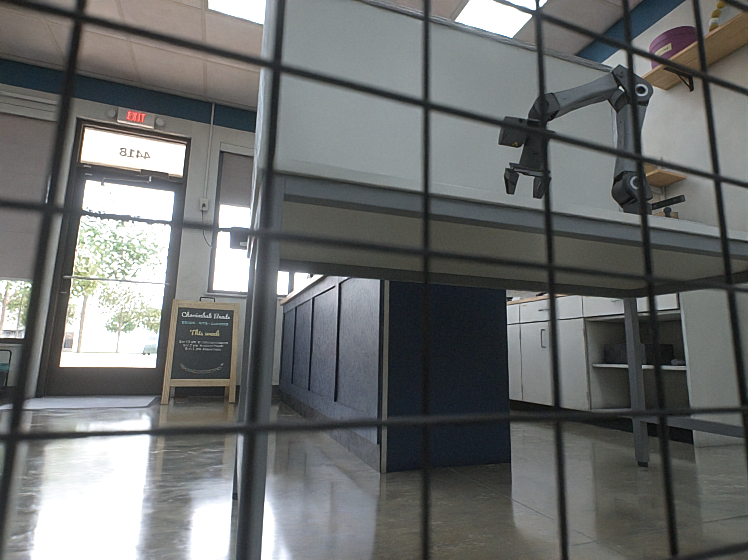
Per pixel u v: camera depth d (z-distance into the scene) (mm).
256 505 633
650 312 251
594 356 2825
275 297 688
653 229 981
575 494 1352
